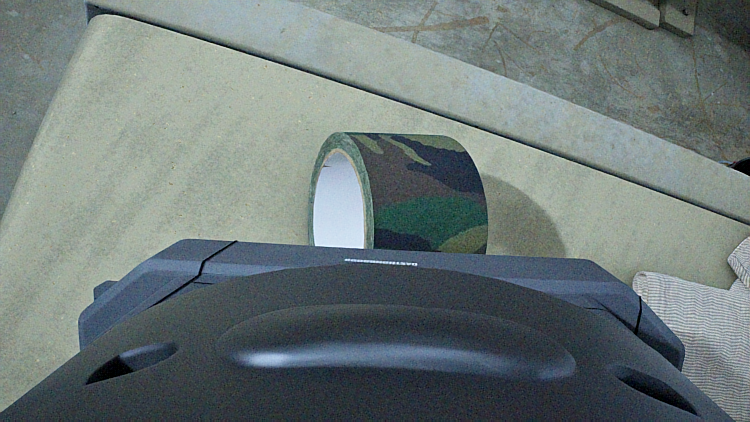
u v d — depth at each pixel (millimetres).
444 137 327
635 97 1660
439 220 287
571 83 1590
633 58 1682
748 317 456
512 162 430
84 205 334
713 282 479
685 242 474
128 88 351
